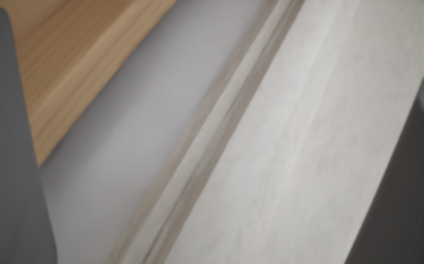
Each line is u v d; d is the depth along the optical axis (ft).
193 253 0.361
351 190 0.448
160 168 0.542
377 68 0.560
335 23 0.573
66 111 0.516
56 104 0.501
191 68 0.668
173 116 0.602
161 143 0.572
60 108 0.507
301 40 0.519
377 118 0.503
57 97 0.501
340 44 0.602
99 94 0.690
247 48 0.597
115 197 0.529
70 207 0.538
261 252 0.428
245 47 0.606
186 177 0.469
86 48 0.543
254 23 0.677
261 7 0.738
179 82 0.652
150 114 0.619
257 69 0.547
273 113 0.454
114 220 0.505
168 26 0.778
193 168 0.476
